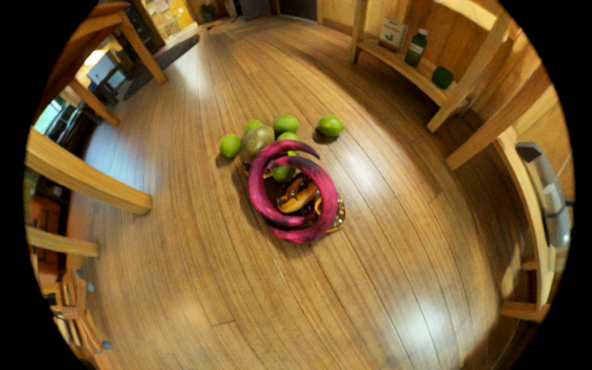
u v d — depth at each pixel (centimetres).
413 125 42.4
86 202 46.9
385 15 42.1
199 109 52.5
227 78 59.0
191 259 33.5
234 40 84.6
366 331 25.3
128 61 154.4
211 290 30.8
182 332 26.0
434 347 19.6
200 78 63.9
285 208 30.4
